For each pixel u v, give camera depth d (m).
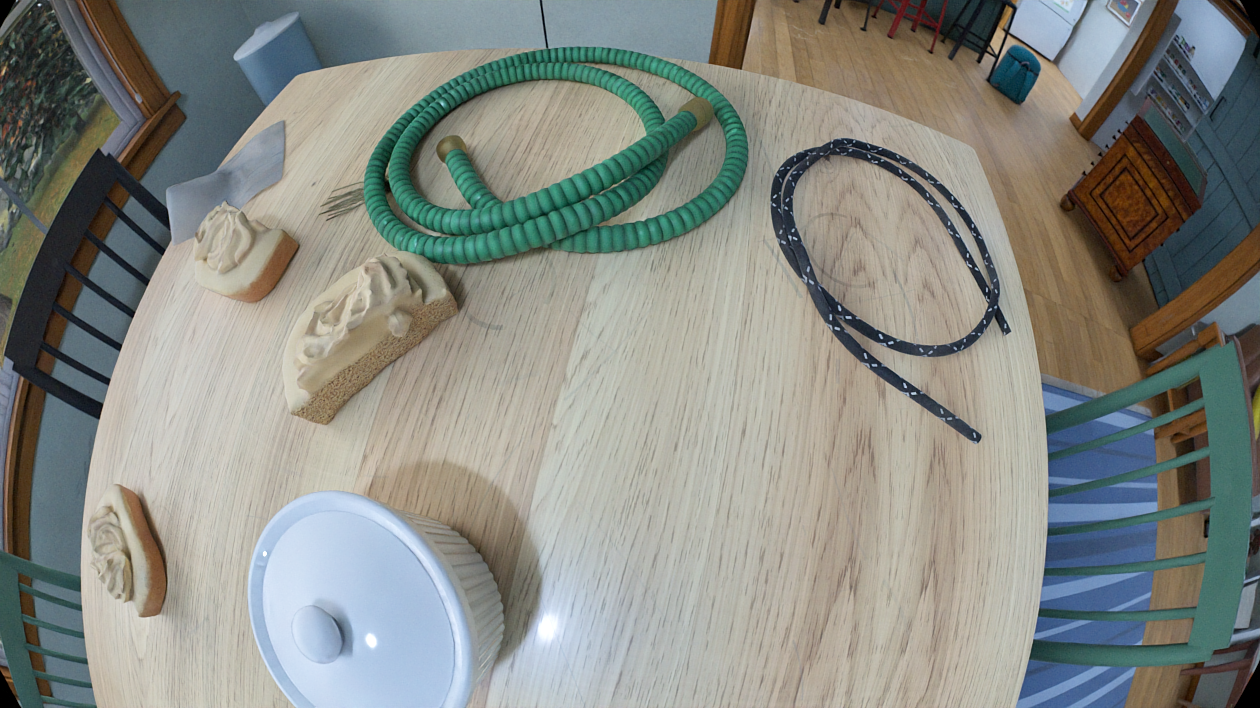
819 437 0.230
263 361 0.244
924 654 0.174
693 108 0.298
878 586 0.194
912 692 0.164
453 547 0.167
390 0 0.695
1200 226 0.737
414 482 0.218
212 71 0.627
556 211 0.246
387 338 0.227
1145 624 0.554
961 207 0.297
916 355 0.246
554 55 0.356
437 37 0.807
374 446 0.225
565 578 0.200
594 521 0.212
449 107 0.333
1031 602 0.176
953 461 0.221
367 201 0.274
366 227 0.289
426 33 0.795
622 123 0.329
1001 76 1.724
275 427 0.226
